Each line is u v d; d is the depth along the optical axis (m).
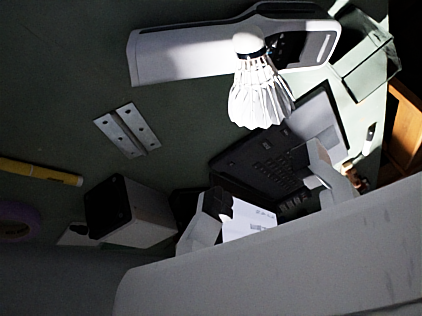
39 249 0.568
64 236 0.525
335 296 0.075
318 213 0.097
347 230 0.084
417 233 0.067
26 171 0.328
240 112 0.249
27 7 0.191
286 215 0.953
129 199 0.411
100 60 0.261
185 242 0.156
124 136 0.361
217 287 0.110
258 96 0.232
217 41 0.224
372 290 0.068
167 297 0.129
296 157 0.132
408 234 0.069
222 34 0.225
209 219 0.166
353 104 0.489
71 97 0.283
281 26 0.232
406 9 1.175
